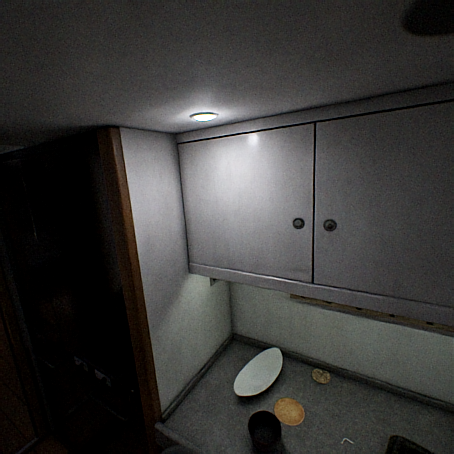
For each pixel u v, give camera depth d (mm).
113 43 301
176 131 923
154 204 906
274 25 286
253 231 887
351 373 1142
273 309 1305
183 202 1041
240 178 868
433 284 642
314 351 1233
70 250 1047
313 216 769
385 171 643
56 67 353
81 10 240
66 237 1040
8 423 1824
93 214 895
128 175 804
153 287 926
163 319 982
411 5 262
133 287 848
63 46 300
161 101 545
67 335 1264
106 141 749
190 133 935
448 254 613
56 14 243
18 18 245
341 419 969
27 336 1601
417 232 636
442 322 647
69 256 1064
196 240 1039
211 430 960
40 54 315
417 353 994
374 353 1082
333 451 862
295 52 356
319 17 276
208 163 924
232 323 1477
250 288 1353
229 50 338
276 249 855
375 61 407
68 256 1069
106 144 752
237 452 879
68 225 1009
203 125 844
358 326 1093
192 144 943
